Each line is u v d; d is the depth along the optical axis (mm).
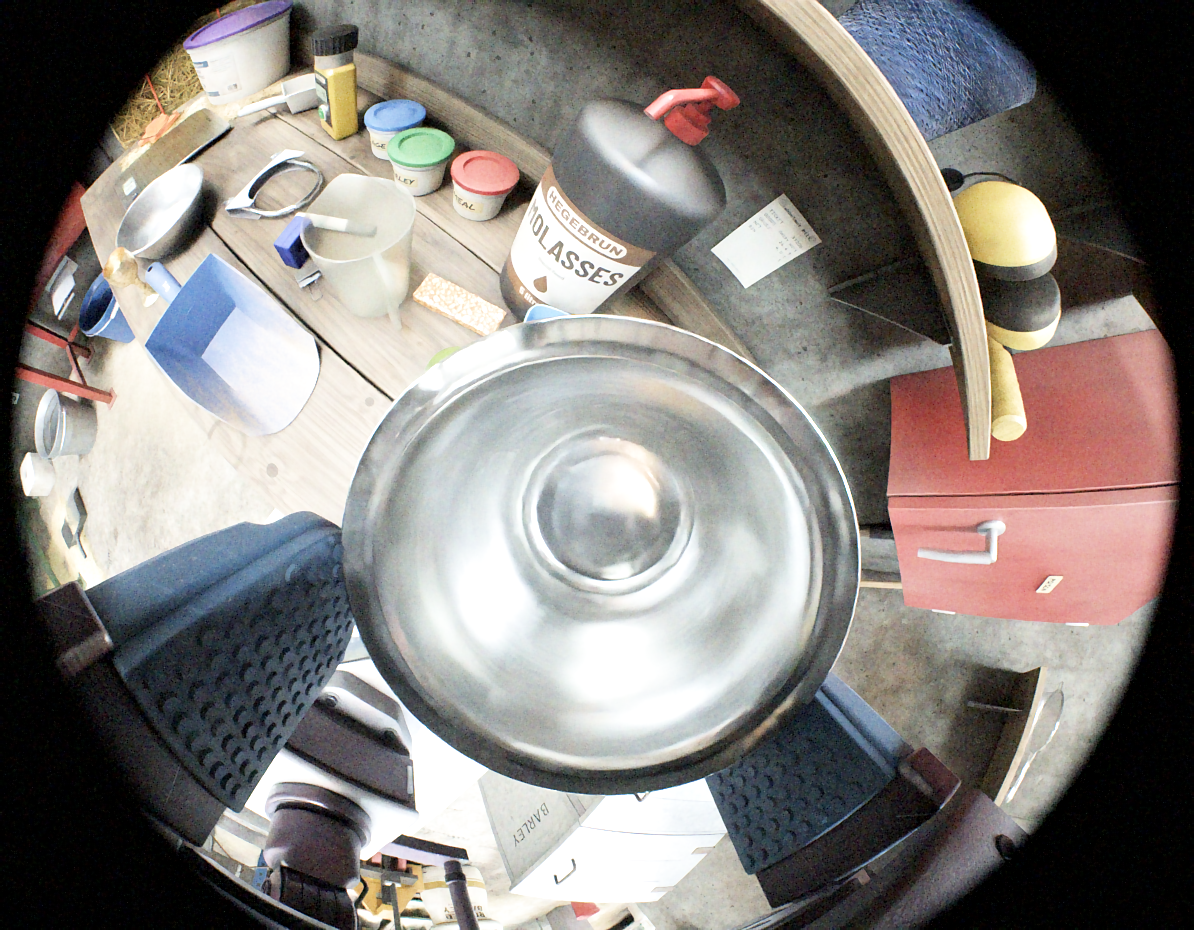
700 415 54
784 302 389
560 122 296
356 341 294
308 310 261
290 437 251
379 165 291
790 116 173
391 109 235
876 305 244
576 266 263
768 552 59
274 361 239
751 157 241
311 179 239
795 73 127
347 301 287
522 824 530
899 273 228
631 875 388
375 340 306
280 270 236
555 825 486
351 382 291
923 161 61
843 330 360
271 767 100
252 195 190
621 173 162
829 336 384
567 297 314
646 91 218
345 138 254
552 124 302
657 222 196
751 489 63
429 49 194
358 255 290
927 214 82
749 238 336
